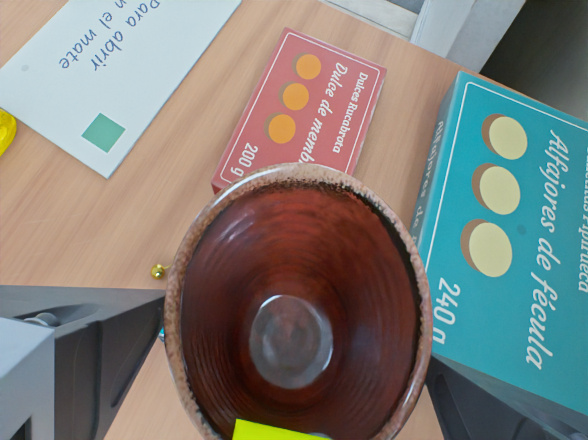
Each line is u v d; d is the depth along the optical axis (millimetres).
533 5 685
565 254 190
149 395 180
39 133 224
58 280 196
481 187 200
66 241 203
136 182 218
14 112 227
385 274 133
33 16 256
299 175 122
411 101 253
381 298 140
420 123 247
